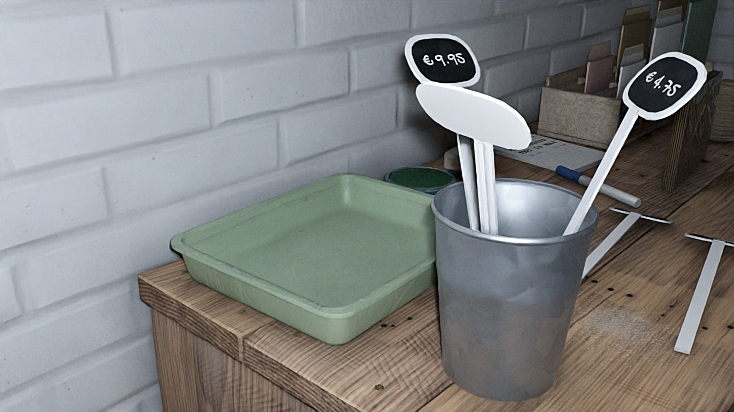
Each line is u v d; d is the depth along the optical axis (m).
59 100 0.565
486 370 0.470
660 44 1.069
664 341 0.551
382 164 0.905
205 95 0.669
